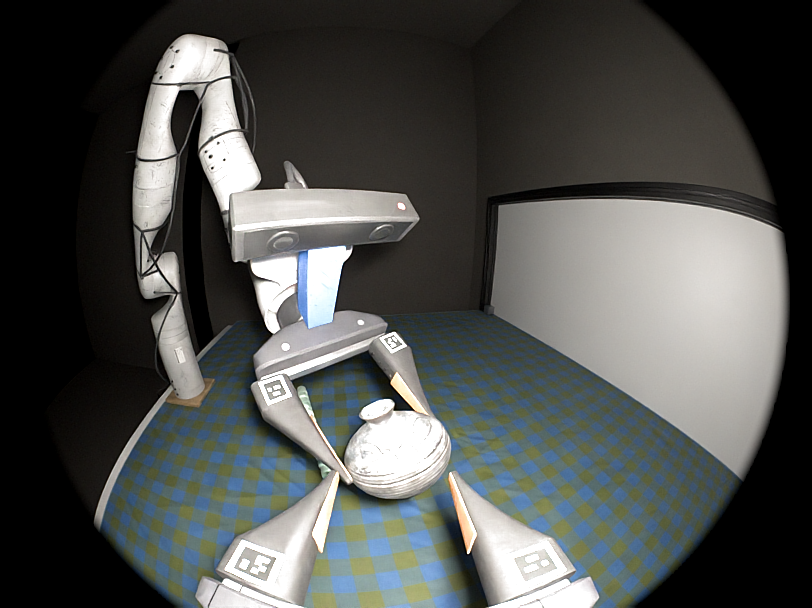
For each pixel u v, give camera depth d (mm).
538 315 825
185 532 102
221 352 618
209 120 174
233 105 190
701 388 201
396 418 142
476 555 53
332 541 185
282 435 362
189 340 391
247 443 321
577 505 201
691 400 223
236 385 479
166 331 326
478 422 430
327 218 120
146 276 267
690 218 236
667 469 164
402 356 204
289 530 55
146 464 166
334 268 164
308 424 135
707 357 201
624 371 455
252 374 538
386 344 207
